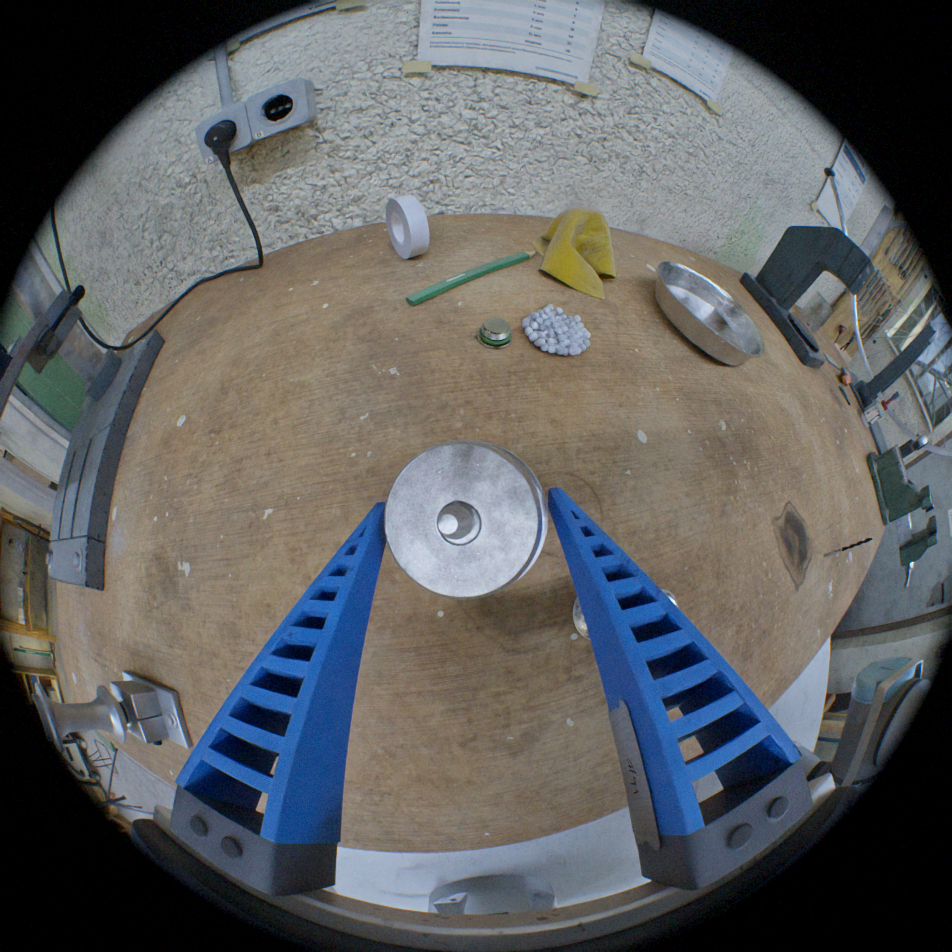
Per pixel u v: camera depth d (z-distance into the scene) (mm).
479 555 84
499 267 256
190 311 249
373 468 175
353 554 83
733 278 362
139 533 143
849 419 262
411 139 207
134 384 181
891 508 161
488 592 83
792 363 276
